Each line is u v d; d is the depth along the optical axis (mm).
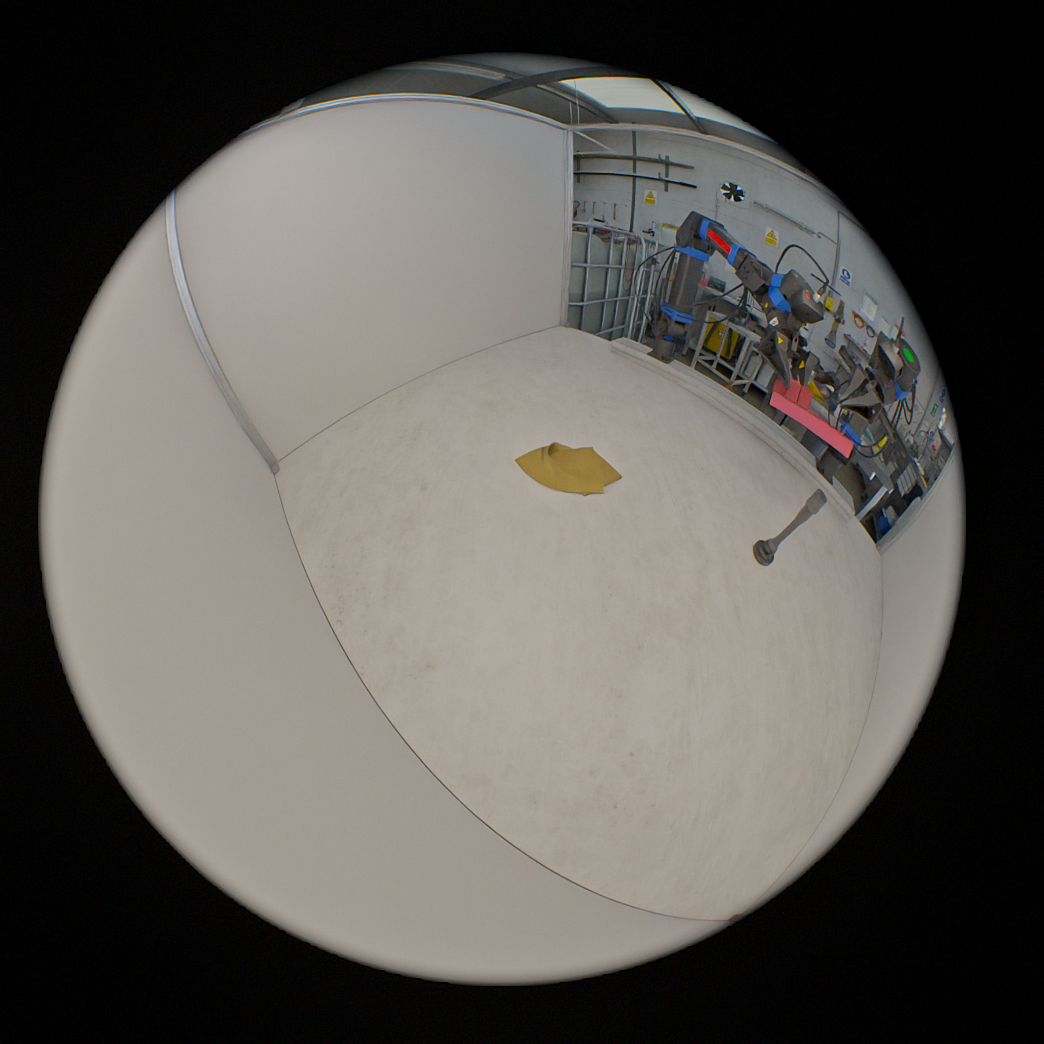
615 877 122
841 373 1187
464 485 456
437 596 353
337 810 85
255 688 113
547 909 68
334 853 51
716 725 228
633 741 238
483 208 421
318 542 404
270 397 432
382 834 91
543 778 224
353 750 157
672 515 409
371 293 445
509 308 713
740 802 145
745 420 548
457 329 658
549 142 283
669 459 480
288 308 343
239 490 271
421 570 374
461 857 111
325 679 212
